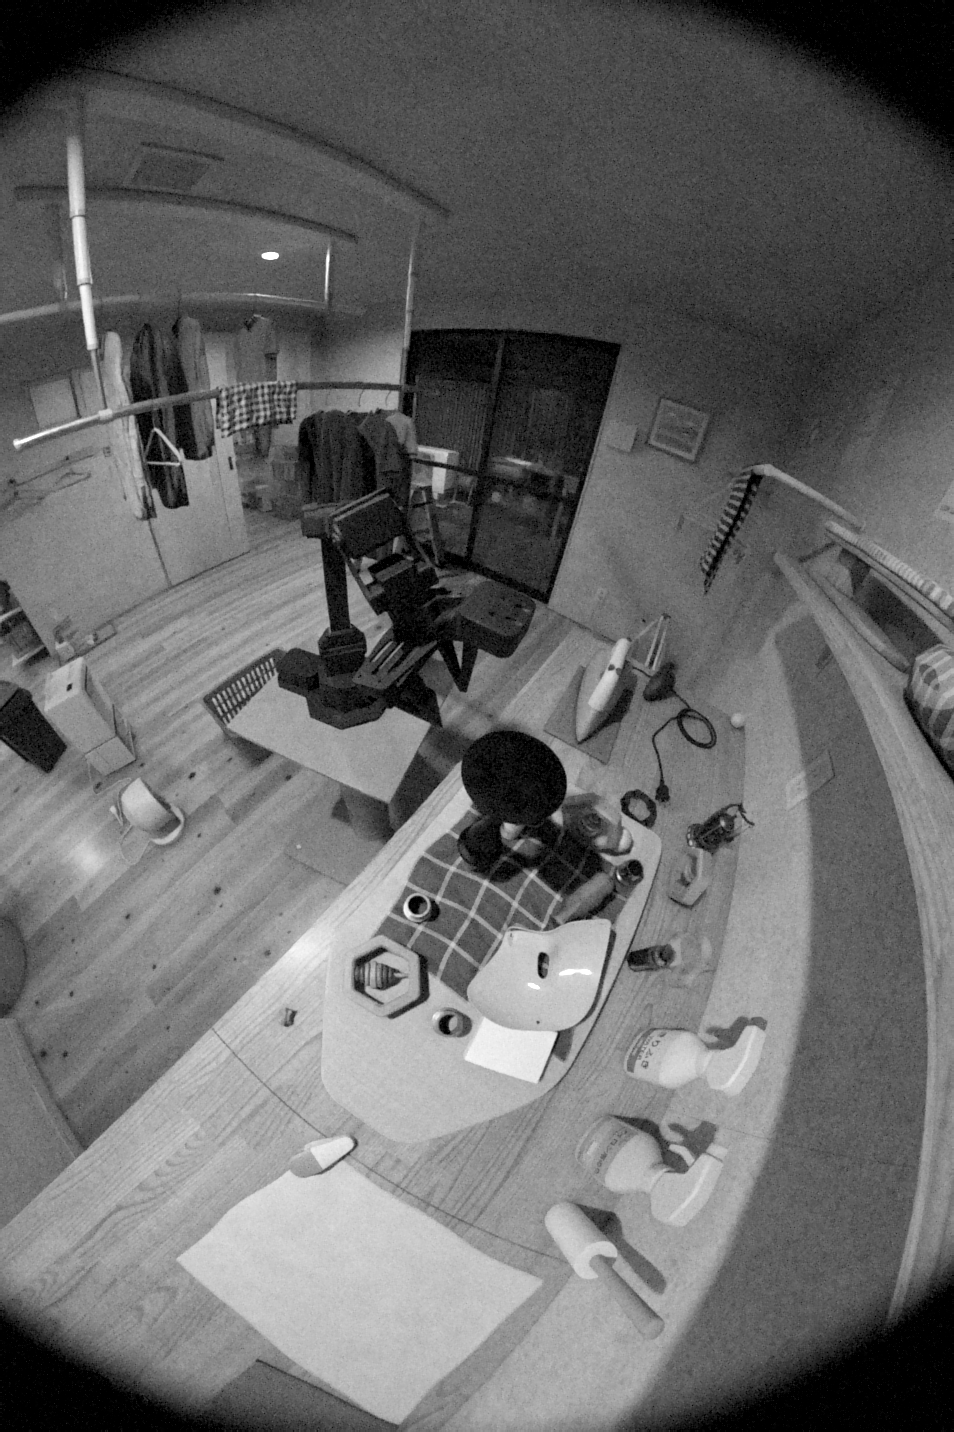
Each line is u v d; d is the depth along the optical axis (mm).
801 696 579
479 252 879
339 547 237
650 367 1296
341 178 335
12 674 1562
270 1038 304
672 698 852
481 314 1521
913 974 113
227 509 2541
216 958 924
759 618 1021
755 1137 133
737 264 438
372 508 226
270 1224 124
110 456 1465
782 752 575
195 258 619
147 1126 167
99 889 941
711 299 734
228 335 1512
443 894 450
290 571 2752
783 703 652
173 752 1458
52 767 1216
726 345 976
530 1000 343
